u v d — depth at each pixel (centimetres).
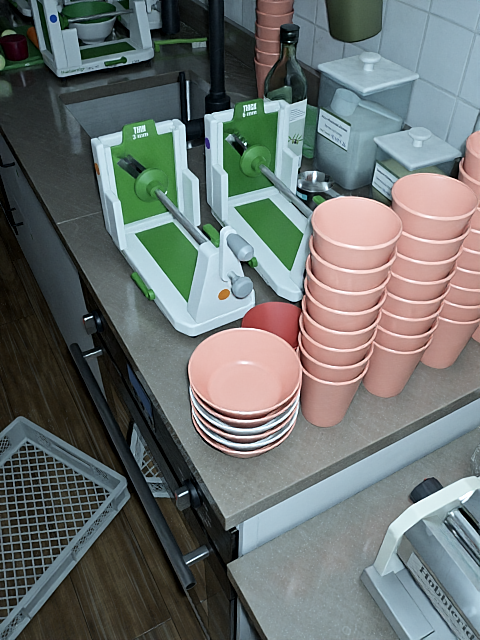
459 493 60.5
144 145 86.3
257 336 65.8
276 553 70.8
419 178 59.8
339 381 63.2
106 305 86.2
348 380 63.5
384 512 74.8
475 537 59.3
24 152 119.3
